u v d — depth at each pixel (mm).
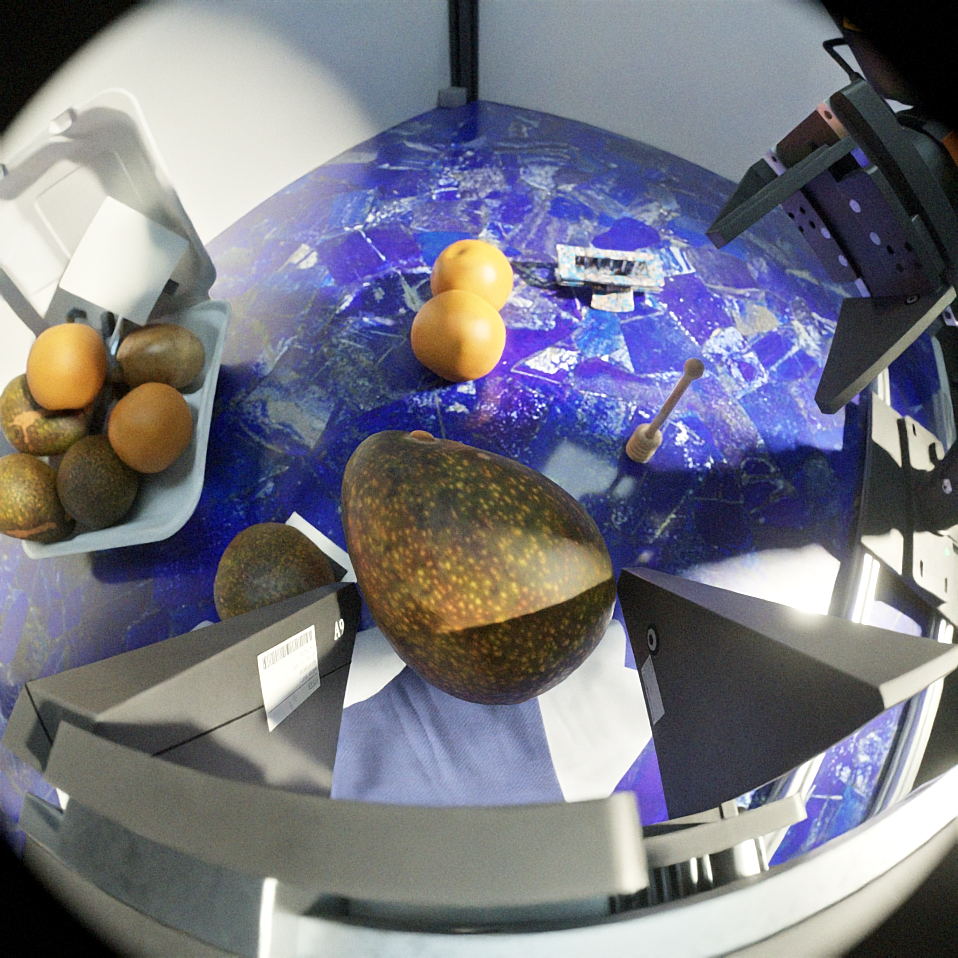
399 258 399
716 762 58
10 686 215
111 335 280
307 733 79
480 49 517
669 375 341
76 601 257
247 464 307
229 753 51
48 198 179
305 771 74
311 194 467
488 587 95
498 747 216
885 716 218
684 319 369
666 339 358
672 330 363
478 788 205
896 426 298
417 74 510
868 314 119
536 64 507
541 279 385
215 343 330
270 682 68
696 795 63
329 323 363
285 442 315
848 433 323
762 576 272
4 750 185
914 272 89
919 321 86
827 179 103
